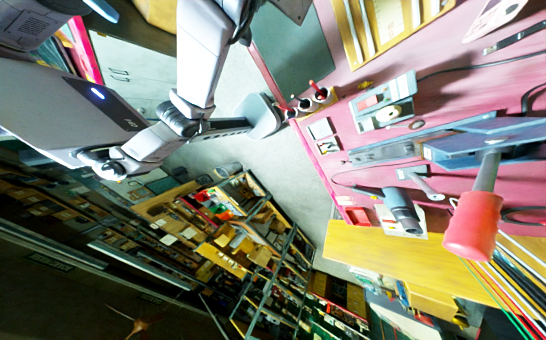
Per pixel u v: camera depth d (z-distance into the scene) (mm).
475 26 197
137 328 1459
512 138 178
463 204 135
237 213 1822
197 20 140
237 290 5284
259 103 987
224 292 4808
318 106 370
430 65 247
